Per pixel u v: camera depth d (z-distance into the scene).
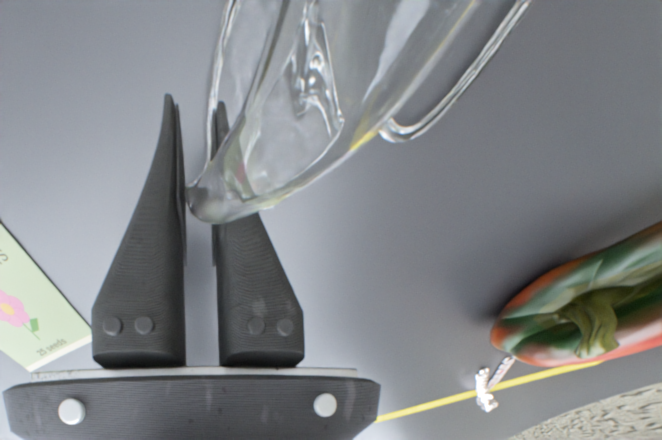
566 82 0.066
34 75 0.052
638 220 0.102
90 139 0.061
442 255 0.103
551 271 0.109
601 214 0.096
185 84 0.054
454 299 0.128
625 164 0.084
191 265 0.102
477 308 0.134
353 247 0.100
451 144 0.069
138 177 0.071
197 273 0.106
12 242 0.080
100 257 0.093
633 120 0.076
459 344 0.166
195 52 0.051
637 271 0.094
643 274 0.093
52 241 0.084
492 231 0.094
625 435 0.381
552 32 0.060
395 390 0.222
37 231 0.079
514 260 0.107
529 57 0.061
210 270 0.106
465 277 0.114
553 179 0.082
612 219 0.098
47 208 0.074
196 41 0.050
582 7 0.059
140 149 0.064
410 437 0.358
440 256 0.103
